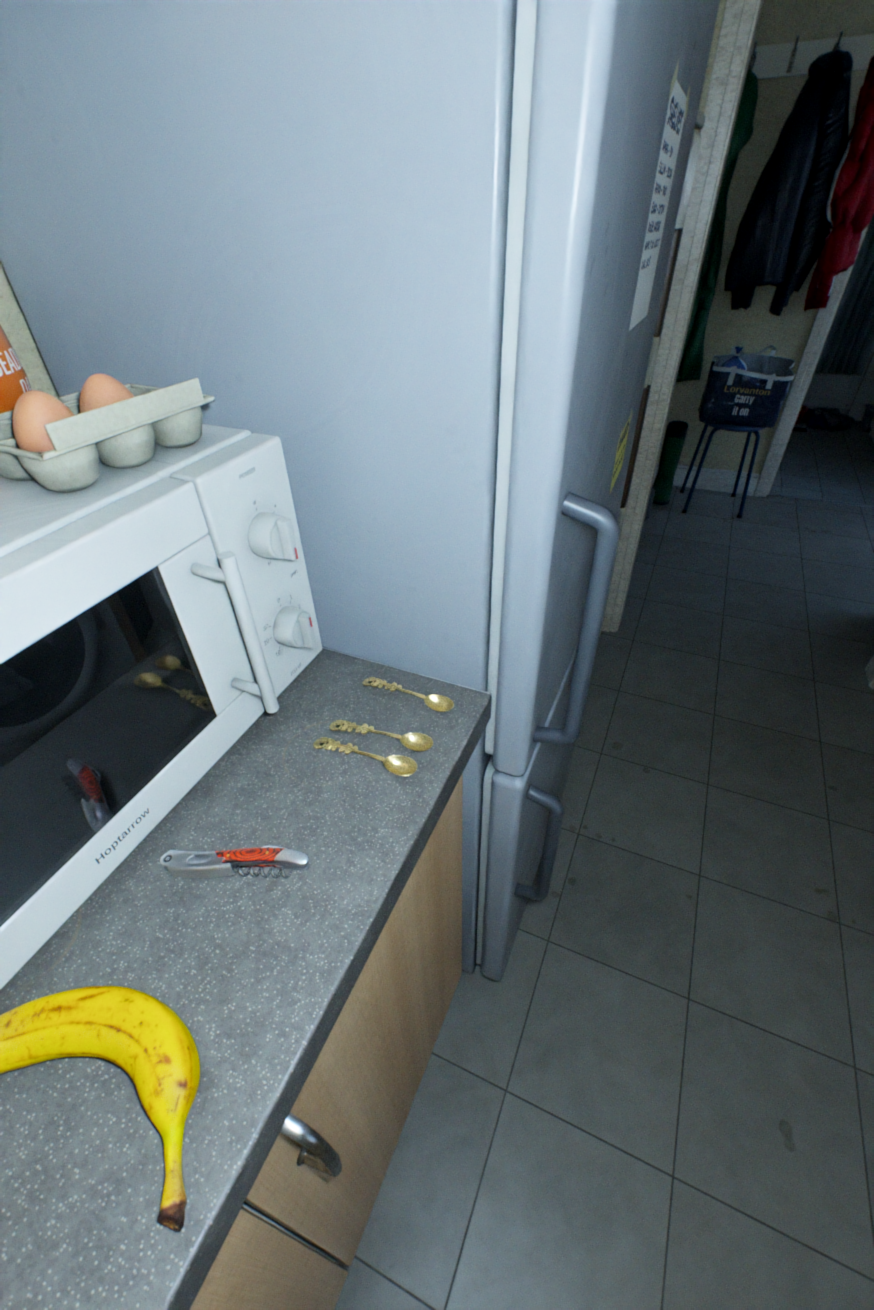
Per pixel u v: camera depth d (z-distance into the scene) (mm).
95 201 498
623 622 2234
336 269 450
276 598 546
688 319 1529
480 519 533
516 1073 1101
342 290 458
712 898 1362
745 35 1185
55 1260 290
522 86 351
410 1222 946
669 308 1504
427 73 357
